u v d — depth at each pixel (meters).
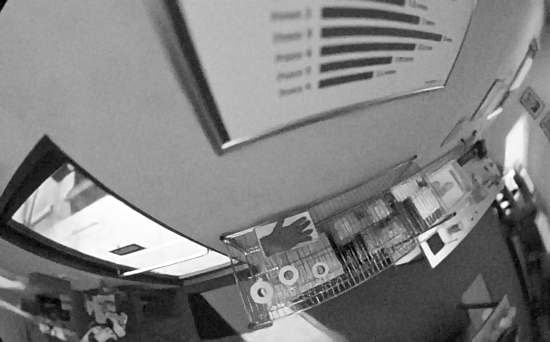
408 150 0.912
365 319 1.532
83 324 0.859
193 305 1.739
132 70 0.211
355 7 0.240
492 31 0.298
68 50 0.119
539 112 0.788
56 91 0.146
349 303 1.659
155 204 0.499
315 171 0.693
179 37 0.205
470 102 0.757
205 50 0.240
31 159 0.171
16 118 0.102
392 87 0.451
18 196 0.214
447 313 1.314
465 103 0.737
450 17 0.262
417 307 1.473
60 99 0.161
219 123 0.368
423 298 1.512
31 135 0.149
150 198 0.468
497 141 1.780
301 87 0.367
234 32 0.233
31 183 0.238
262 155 0.510
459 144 1.496
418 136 0.816
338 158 0.679
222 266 1.804
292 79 0.344
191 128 0.354
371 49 0.329
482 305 0.915
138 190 0.423
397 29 0.293
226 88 0.311
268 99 0.365
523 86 0.943
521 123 1.198
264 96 0.356
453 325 1.194
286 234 0.761
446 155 1.472
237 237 0.962
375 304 1.604
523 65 0.556
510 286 1.094
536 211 1.038
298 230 0.766
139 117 0.280
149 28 0.175
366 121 0.552
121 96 0.232
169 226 0.633
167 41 0.197
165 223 0.606
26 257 0.334
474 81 0.575
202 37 0.221
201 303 1.754
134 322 0.986
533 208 1.136
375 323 1.485
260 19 0.228
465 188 1.287
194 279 1.911
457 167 1.375
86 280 0.856
